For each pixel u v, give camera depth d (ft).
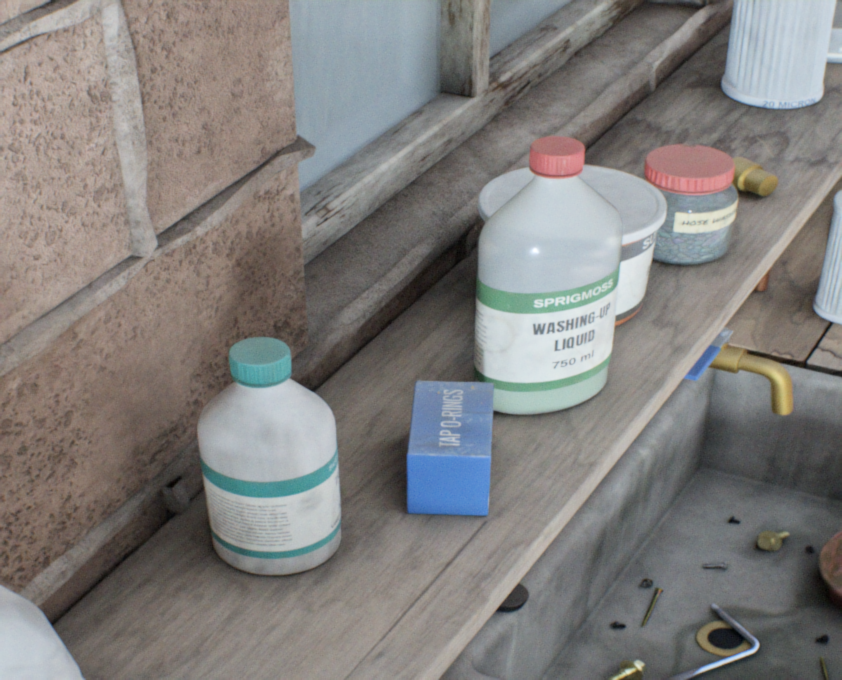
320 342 3.929
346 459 3.755
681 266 4.491
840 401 6.896
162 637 3.249
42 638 2.232
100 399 3.186
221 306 3.477
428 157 4.702
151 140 3.021
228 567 3.434
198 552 3.475
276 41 3.284
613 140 5.158
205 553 3.472
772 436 7.187
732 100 5.424
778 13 5.128
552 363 3.781
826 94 5.476
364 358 4.108
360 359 4.104
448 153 4.833
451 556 3.466
